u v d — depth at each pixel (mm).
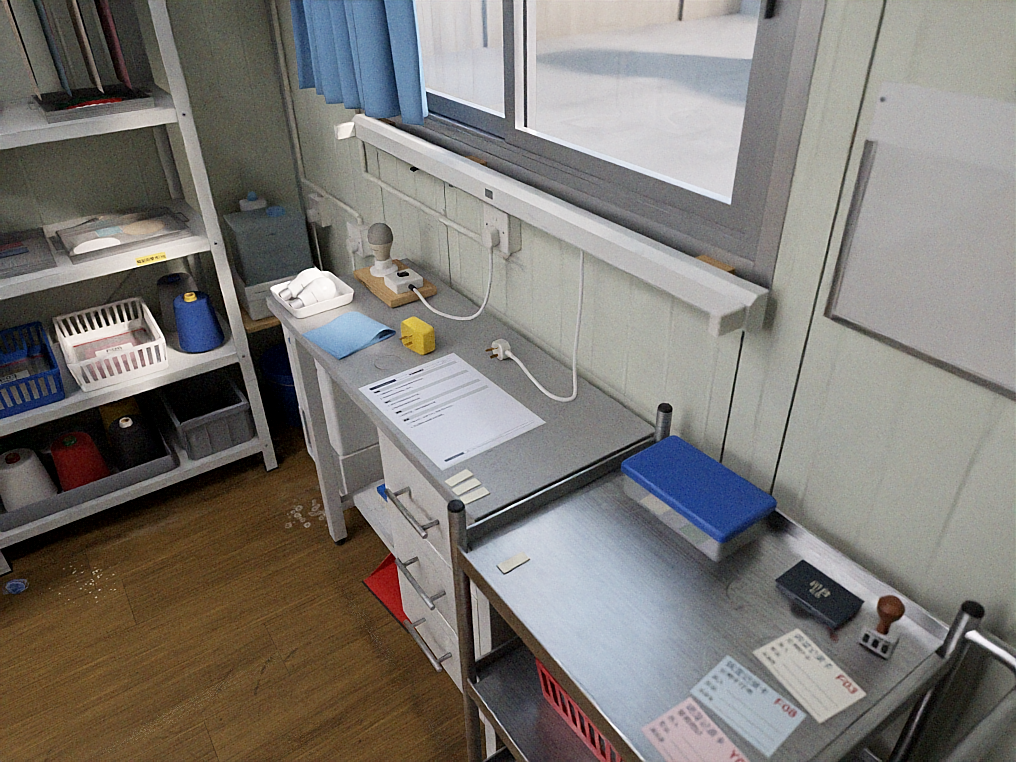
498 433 1285
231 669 1829
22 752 1661
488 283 1550
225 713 1730
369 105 1566
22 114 1808
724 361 1131
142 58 2079
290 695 1765
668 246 1146
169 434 2445
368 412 1375
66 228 2031
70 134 1728
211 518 2280
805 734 817
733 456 1183
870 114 821
